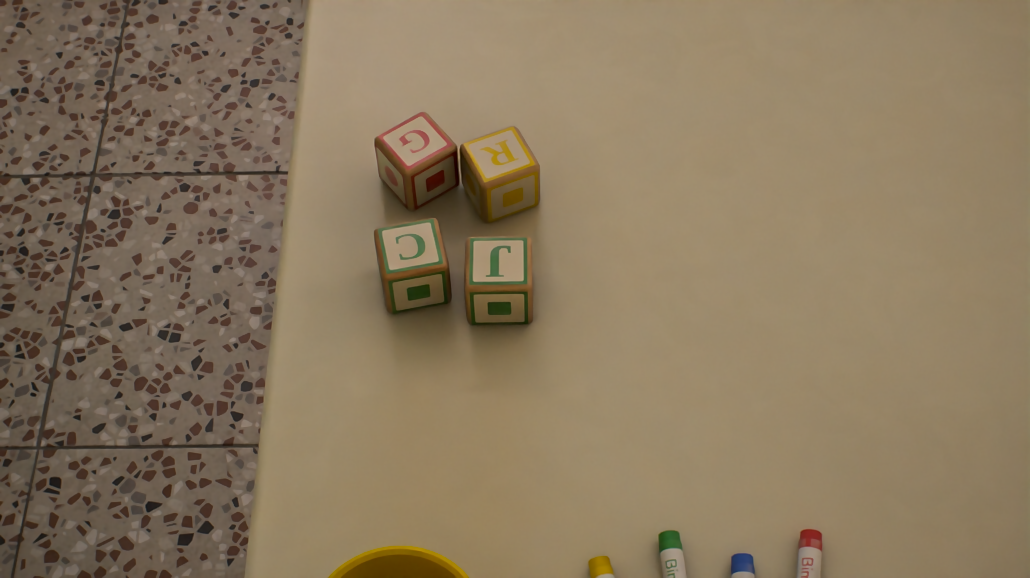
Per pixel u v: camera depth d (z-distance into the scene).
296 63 1.545
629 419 0.746
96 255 1.410
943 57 0.880
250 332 1.357
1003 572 0.695
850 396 0.751
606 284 0.793
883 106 0.859
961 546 0.703
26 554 1.237
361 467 0.734
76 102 1.521
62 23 1.585
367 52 0.893
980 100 0.860
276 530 0.716
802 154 0.841
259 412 1.309
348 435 0.745
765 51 0.886
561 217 0.819
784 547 0.705
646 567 0.701
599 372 0.762
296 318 0.785
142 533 1.245
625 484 0.726
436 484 0.728
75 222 1.433
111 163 1.474
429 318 0.783
